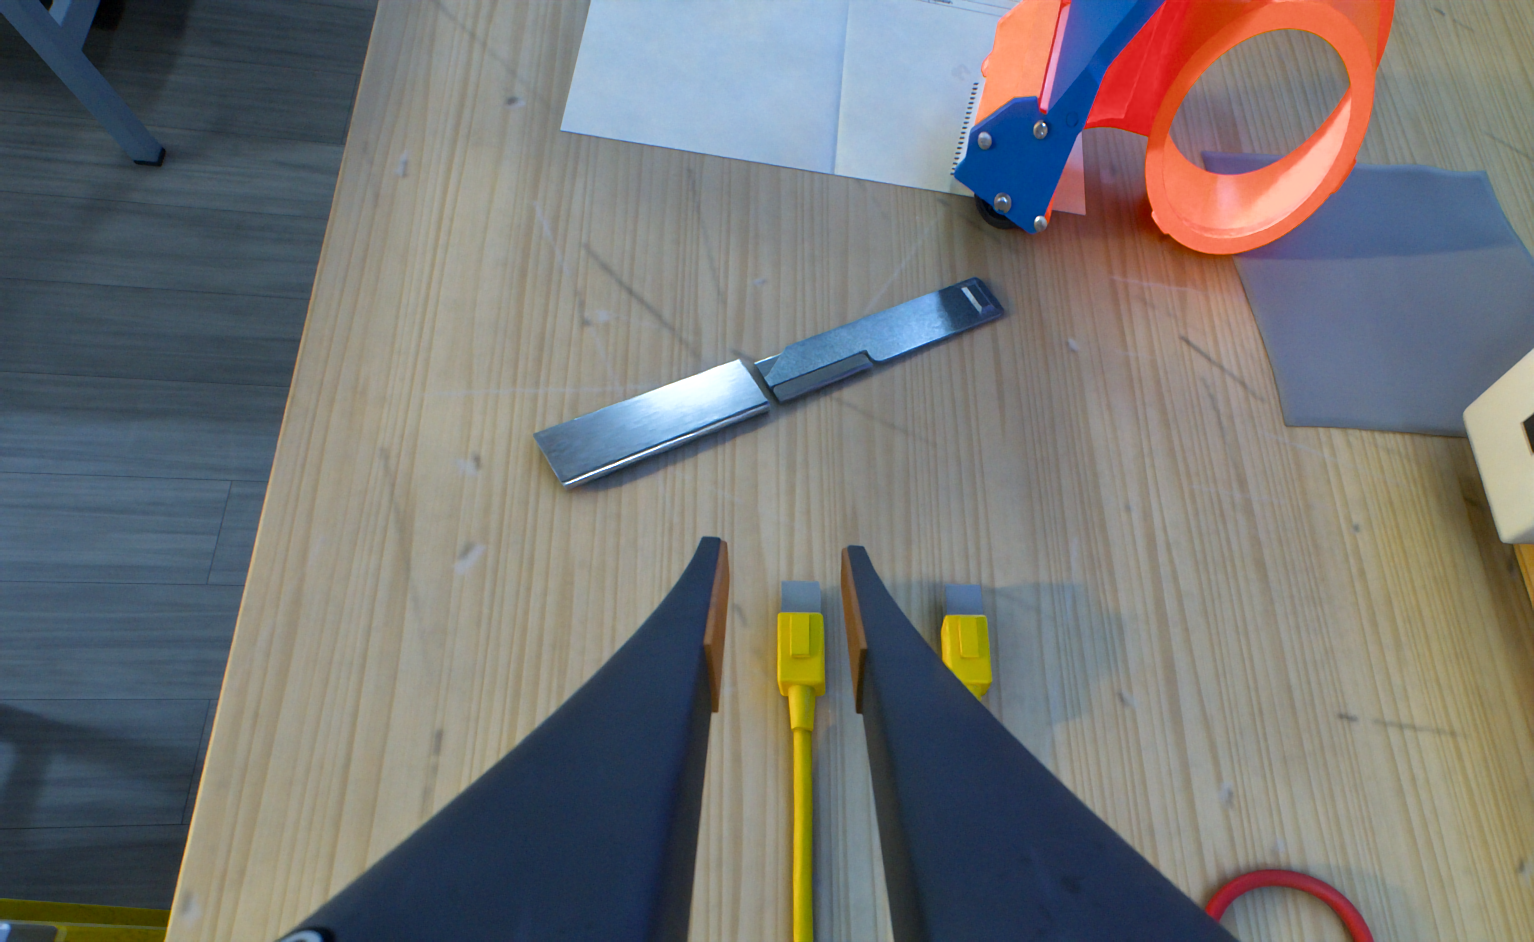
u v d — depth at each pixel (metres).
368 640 0.190
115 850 0.889
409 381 0.213
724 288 0.238
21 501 0.991
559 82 0.253
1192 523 0.238
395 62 0.245
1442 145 0.312
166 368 1.074
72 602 0.963
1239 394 0.256
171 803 0.912
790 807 0.193
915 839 0.072
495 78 0.250
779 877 0.188
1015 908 0.065
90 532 0.992
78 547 0.984
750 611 0.207
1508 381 0.232
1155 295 0.264
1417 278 0.285
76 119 1.172
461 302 0.223
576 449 0.209
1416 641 0.237
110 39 1.224
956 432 0.235
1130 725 0.214
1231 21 0.204
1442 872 0.214
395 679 0.188
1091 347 0.253
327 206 1.191
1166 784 0.210
